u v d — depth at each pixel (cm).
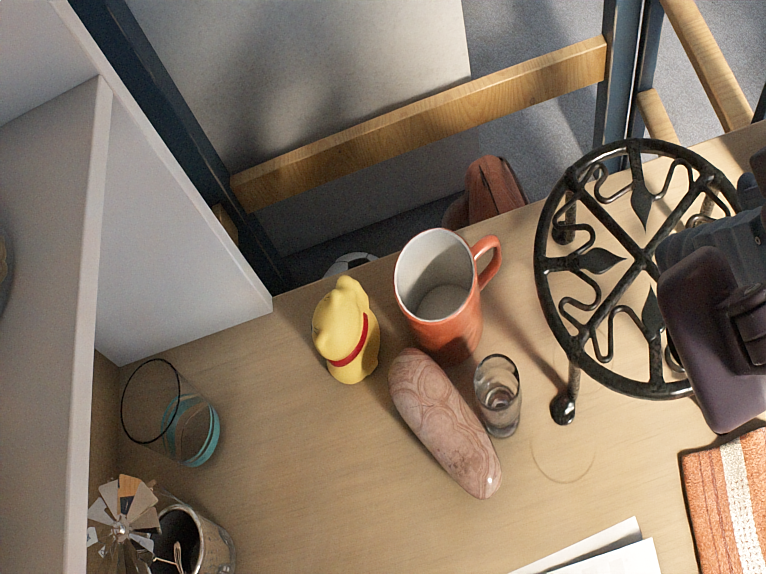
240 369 68.5
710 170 51.0
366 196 152.1
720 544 48.6
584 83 122.8
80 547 29.0
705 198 53.4
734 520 49.0
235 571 59.7
